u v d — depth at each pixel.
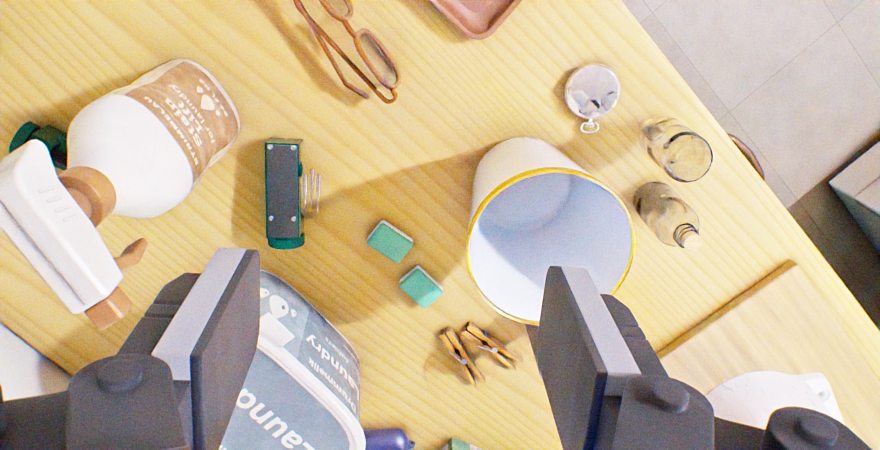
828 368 0.716
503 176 0.496
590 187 0.559
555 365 0.124
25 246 0.330
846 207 1.673
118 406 0.081
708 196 0.653
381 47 0.575
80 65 0.566
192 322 0.101
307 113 0.595
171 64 0.536
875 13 1.541
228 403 0.112
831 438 0.086
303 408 0.562
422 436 0.721
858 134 1.638
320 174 0.586
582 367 0.107
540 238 0.616
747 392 0.692
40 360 0.653
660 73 0.608
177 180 0.442
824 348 0.707
